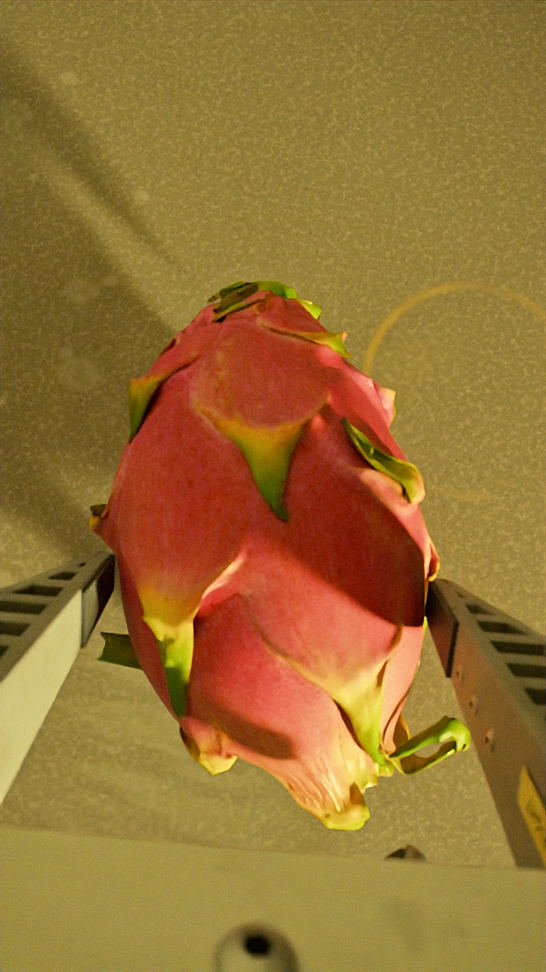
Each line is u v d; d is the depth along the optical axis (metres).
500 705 0.116
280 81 0.245
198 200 0.238
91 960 0.055
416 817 0.213
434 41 0.247
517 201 0.240
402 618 0.155
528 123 0.244
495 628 0.146
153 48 0.246
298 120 0.243
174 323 0.233
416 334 0.233
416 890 0.065
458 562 0.223
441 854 0.211
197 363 0.166
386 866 0.067
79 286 0.234
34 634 0.122
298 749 0.156
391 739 0.170
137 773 0.213
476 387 0.231
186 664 0.151
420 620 0.164
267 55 0.246
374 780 0.172
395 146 0.242
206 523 0.146
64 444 0.227
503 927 0.061
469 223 0.238
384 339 0.233
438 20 0.249
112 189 0.239
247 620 0.145
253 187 0.239
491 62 0.247
